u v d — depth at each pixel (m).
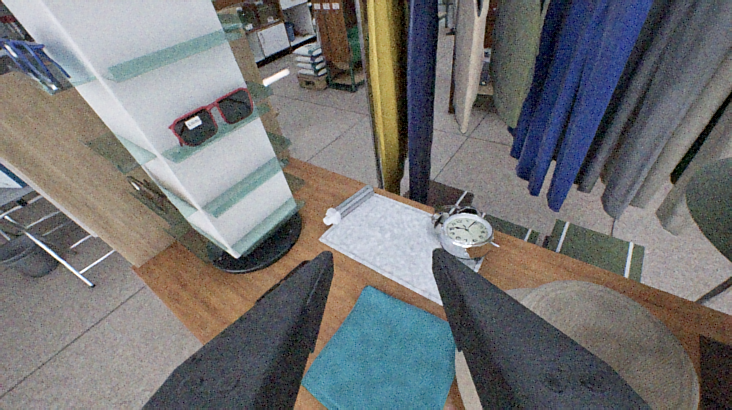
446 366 0.452
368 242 0.659
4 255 1.685
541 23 0.541
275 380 0.068
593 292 0.337
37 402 1.222
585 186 0.702
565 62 0.643
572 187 1.730
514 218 1.615
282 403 0.072
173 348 1.319
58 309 1.555
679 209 0.565
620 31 0.449
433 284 0.564
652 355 0.285
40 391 1.254
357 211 0.736
